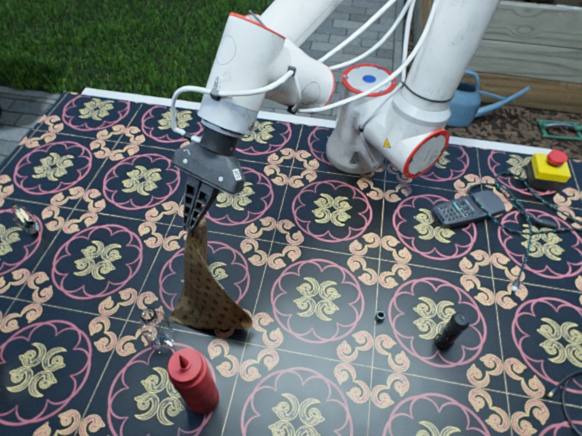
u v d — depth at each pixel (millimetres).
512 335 770
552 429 674
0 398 692
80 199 955
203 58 2668
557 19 2038
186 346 749
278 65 557
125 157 1039
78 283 823
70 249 872
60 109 1150
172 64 2627
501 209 928
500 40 2167
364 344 756
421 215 940
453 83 734
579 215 946
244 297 810
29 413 678
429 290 825
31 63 2599
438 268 856
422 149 810
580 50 2133
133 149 1057
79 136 1084
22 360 730
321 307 799
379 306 802
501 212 934
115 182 988
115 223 914
